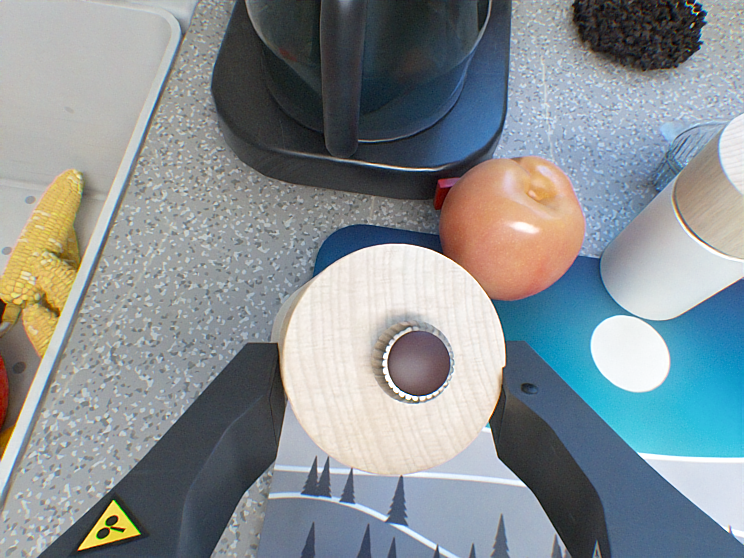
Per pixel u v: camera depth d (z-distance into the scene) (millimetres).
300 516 272
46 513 270
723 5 451
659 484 113
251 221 343
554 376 141
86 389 295
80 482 276
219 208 346
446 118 335
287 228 343
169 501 111
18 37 527
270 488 276
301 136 323
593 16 413
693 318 328
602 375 311
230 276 327
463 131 332
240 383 140
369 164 319
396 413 134
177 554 101
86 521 107
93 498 274
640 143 387
